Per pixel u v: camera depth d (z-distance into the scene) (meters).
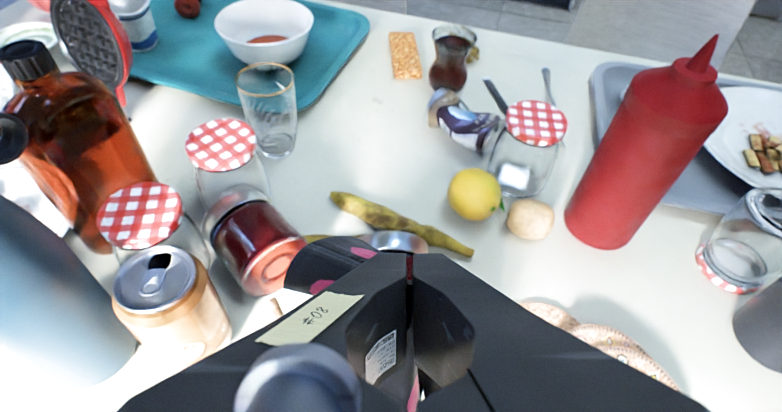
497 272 0.485
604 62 0.764
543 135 0.480
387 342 0.116
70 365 0.351
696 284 0.487
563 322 0.446
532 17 2.387
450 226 0.522
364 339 0.104
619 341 0.421
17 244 0.277
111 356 0.378
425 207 0.538
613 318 0.456
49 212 0.497
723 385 0.417
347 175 0.566
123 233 0.375
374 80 0.698
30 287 0.289
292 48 0.655
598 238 0.497
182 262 0.344
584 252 0.507
